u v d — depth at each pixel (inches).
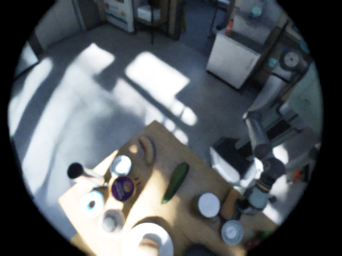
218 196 22.73
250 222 20.43
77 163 14.69
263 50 66.73
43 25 93.84
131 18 109.90
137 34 121.81
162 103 80.22
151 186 23.14
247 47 66.57
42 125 67.67
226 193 23.03
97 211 19.38
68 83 84.95
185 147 27.31
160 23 104.89
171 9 101.63
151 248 17.01
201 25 140.68
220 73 88.05
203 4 183.39
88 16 115.69
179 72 95.87
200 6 176.88
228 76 85.14
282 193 55.90
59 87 82.77
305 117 23.32
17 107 72.58
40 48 100.76
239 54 71.89
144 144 25.61
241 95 87.64
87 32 122.11
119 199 18.21
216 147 56.87
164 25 116.55
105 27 128.09
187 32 129.13
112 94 81.73
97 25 127.71
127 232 19.16
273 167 16.33
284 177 60.06
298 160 30.65
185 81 91.31
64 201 20.55
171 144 27.48
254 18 62.26
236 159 54.16
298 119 30.65
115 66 95.71
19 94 78.21
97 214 19.81
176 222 20.37
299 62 20.33
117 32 122.78
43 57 99.98
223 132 72.13
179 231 19.68
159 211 21.12
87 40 113.97
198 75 95.36
